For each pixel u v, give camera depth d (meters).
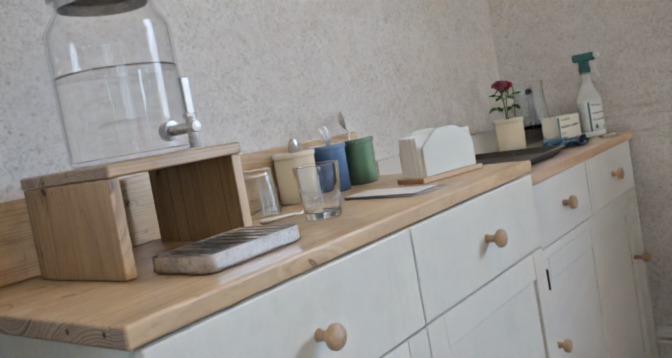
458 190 1.152
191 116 0.873
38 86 1.047
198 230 1.060
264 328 0.757
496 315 1.234
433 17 2.064
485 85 2.313
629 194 2.093
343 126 1.567
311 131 1.554
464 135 1.386
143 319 0.637
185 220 1.076
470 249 1.163
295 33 1.541
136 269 0.912
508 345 1.261
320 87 1.596
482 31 2.330
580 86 2.236
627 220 2.117
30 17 1.047
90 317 0.678
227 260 0.795
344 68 1.679
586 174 1.797
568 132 2.078
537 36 2.296
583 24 2.198
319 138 1.575
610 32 2.151
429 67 2.018
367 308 0.913
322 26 1.623
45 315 0.725
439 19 2.093
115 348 0.634
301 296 0.810
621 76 2.153
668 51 2.058
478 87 2.269
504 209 1.286
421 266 1.032
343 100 1.663
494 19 2.380
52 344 0.733
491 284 1.214
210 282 0.741
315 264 0.837
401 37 1.906
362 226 0.933
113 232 0.830
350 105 1.685
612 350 1.833
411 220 1.024
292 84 1.516
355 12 1.738
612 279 1.958
